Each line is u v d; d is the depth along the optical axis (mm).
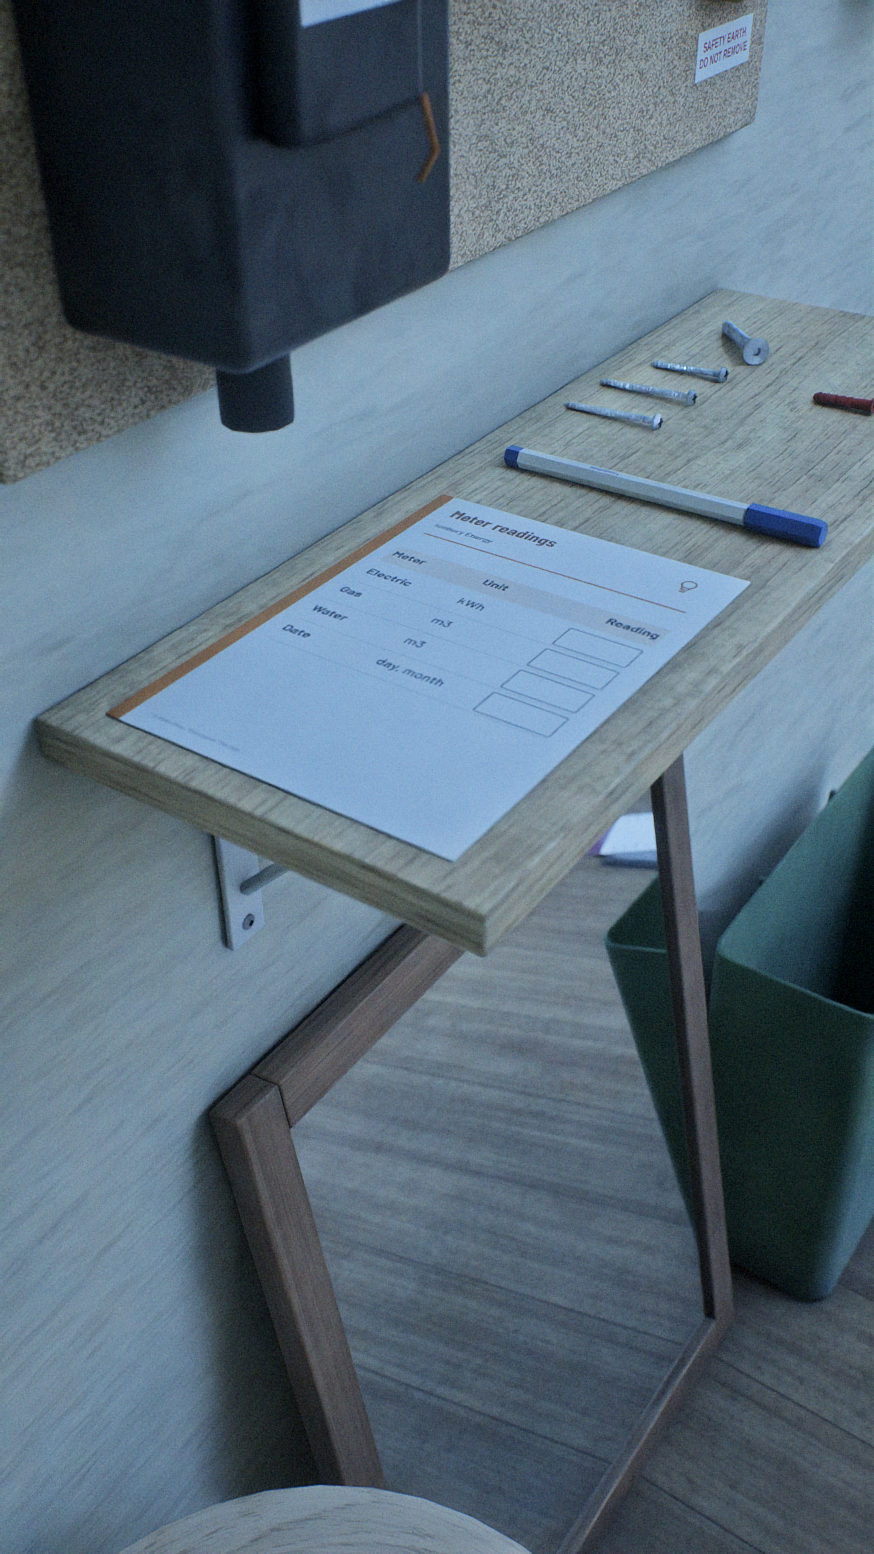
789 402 746
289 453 604
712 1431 1209
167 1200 716
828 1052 1139
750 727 1211
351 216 450
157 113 404
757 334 822
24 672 523
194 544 575
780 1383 1241
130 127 412
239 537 596
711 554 621
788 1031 1152
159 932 639
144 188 420
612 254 769
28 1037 591
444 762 504
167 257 428
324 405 613
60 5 405
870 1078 1138
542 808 484
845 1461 1188
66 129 426
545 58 641
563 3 638
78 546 525
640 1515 1156
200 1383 804
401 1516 699
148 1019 653
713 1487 1172
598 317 778
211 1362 807
